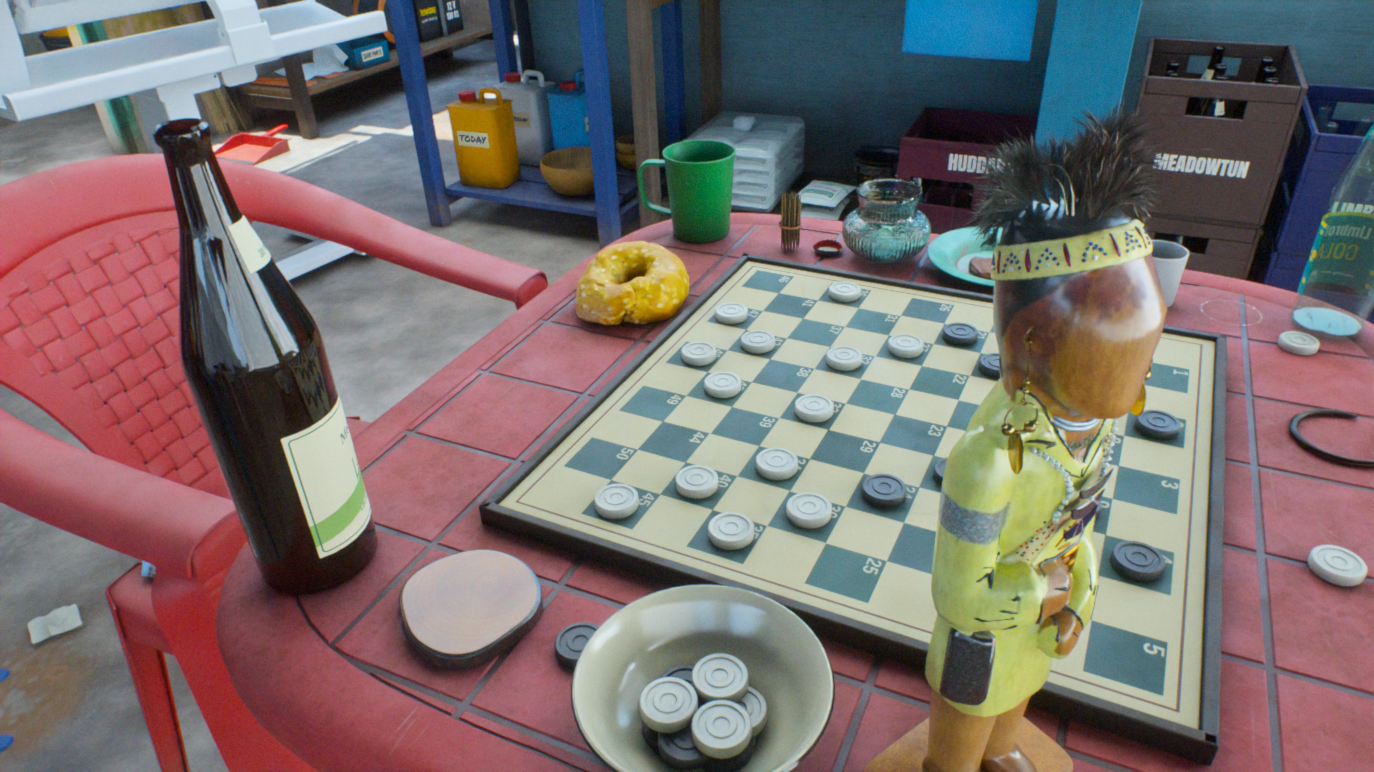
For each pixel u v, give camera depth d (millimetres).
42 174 1003
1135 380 304
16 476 757
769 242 1030
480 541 623
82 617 1558
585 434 705
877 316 850
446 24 4618
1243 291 895
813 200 2511
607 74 2499
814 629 541
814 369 775
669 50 2849
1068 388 303
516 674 526
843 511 619
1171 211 2061
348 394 2133
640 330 867
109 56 2252
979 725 401
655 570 580
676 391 753
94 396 999
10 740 1345
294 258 2652
